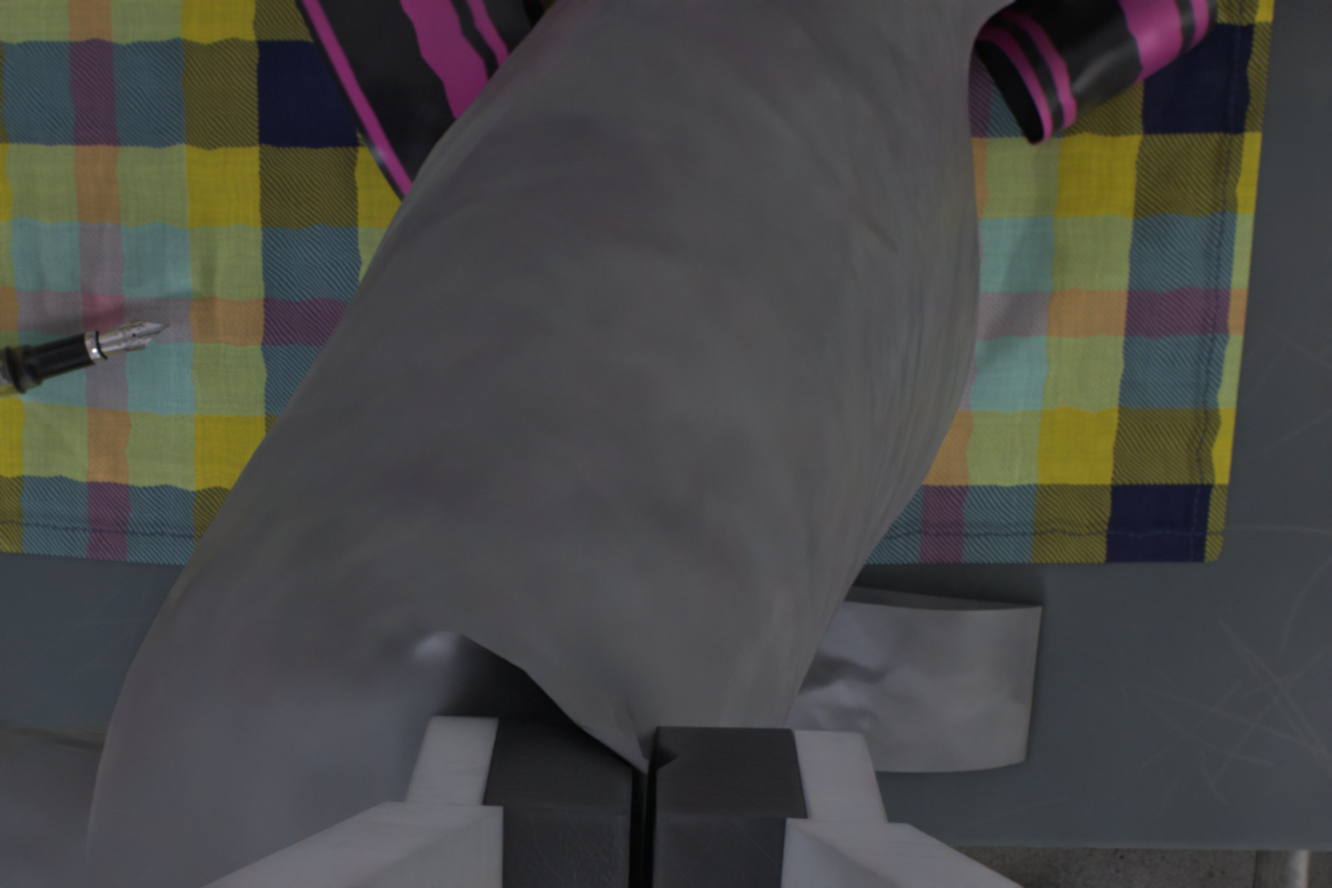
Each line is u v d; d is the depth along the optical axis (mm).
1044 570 529
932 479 525
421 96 465
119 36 513
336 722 126
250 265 524
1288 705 533
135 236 524
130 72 515
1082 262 510
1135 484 521
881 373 238
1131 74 472
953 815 546
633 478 150
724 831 112
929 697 518
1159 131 501
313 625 127
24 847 184
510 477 142
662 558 145
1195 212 505
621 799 113
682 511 151
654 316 173
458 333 164
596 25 226
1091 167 504
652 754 125
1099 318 512
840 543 203
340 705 125
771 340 187
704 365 171
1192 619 529
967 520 527
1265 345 512
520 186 188
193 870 131
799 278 206
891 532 529
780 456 175
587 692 123
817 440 190
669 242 187
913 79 298
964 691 518
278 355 528
